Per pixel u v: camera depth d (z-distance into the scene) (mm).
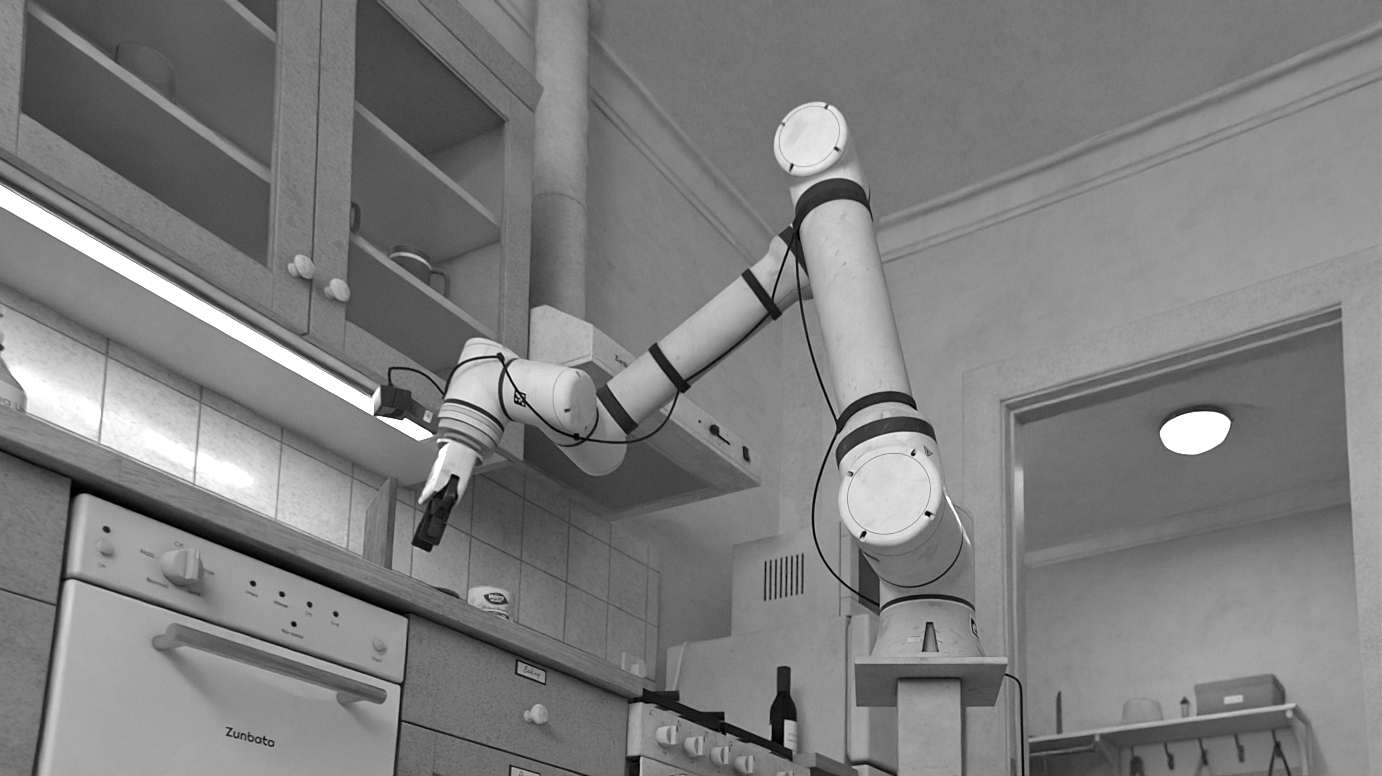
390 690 1895
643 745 2358
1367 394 3211
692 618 3602
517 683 2127
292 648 1769
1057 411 3823
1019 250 3858
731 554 3814
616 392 2298
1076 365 3678
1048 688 6239
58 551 1534
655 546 3489
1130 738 5838
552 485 3118
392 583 1889
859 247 2071
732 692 3296
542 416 2193
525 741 2128
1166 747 5802
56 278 2103
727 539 3804
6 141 1850
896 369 2024
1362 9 3343
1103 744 5797
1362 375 3228
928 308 3972
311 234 2242
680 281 3742
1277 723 5601
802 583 3316
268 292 2153
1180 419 5096
